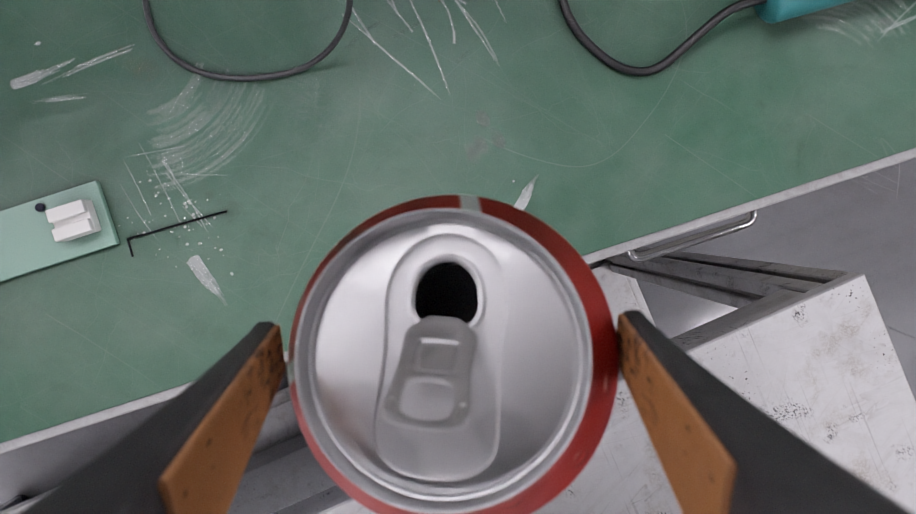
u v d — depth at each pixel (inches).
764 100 18.97
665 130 18.92
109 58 18.48
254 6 18.54
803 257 51.09
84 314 18.63
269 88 18.61
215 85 18.57
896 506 2.49
